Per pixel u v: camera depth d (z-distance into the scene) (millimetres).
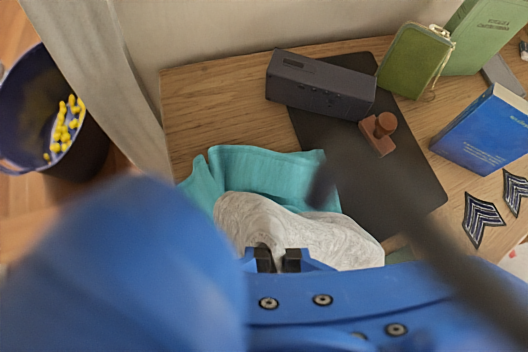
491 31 495
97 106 164
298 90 316
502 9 452
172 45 251
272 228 125
